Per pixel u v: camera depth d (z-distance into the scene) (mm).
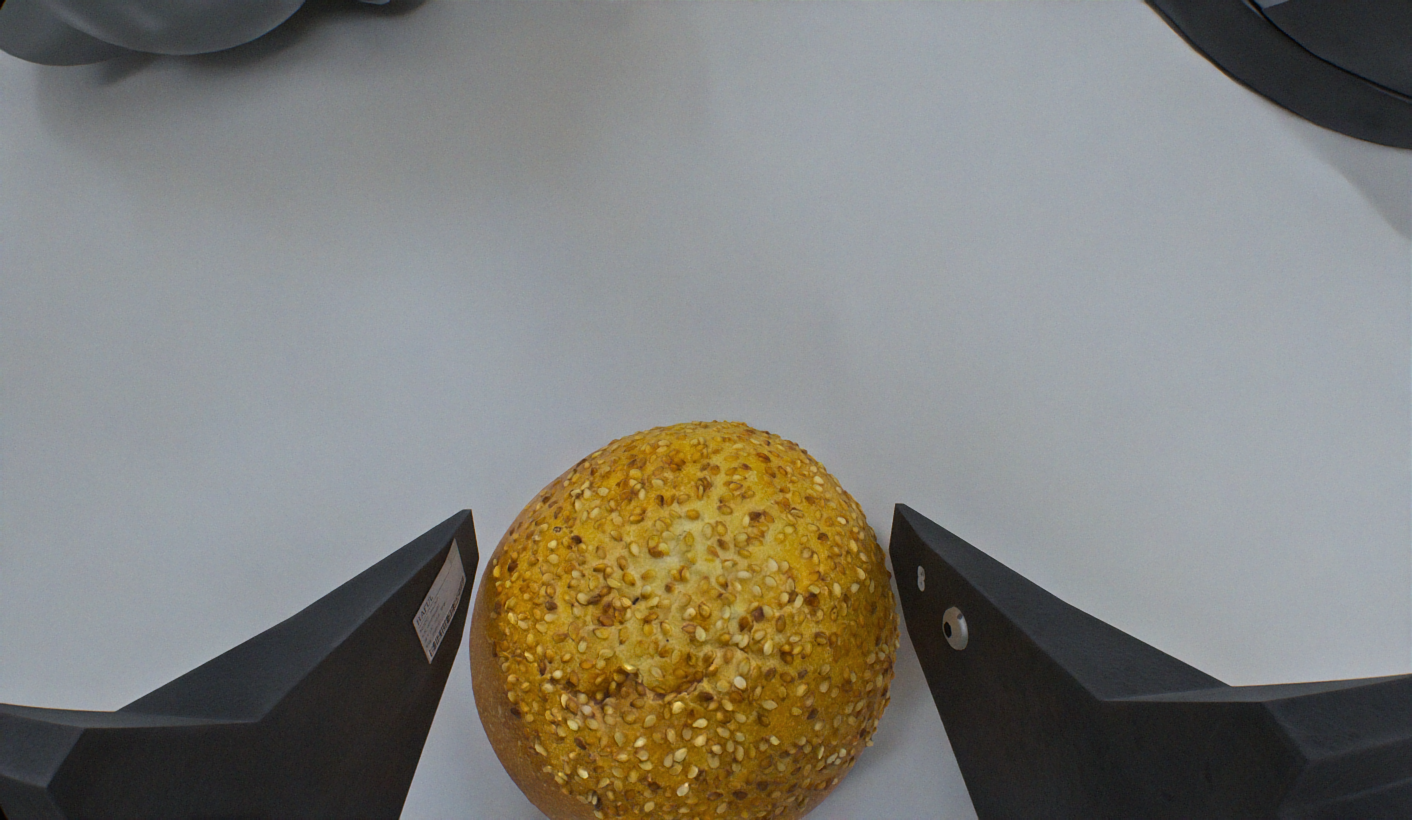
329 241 160
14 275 163
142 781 51
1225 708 56
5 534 148
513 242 157
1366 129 149
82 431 153
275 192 163
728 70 165
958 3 167
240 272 159
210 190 165
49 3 114
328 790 77
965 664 100
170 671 140
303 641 80
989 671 94
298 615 85
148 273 161
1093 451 142
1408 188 152
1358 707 51
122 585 144
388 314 155
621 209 158
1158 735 64
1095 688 74
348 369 153
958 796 129
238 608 142
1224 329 146
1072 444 143
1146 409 143
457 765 134
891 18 166
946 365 147
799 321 151
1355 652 131
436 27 172
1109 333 147
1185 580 136
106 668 140
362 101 168
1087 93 160
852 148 159
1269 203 152
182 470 149
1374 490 137
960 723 102
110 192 167
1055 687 80
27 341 159
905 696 134
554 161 161
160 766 53
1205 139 156
